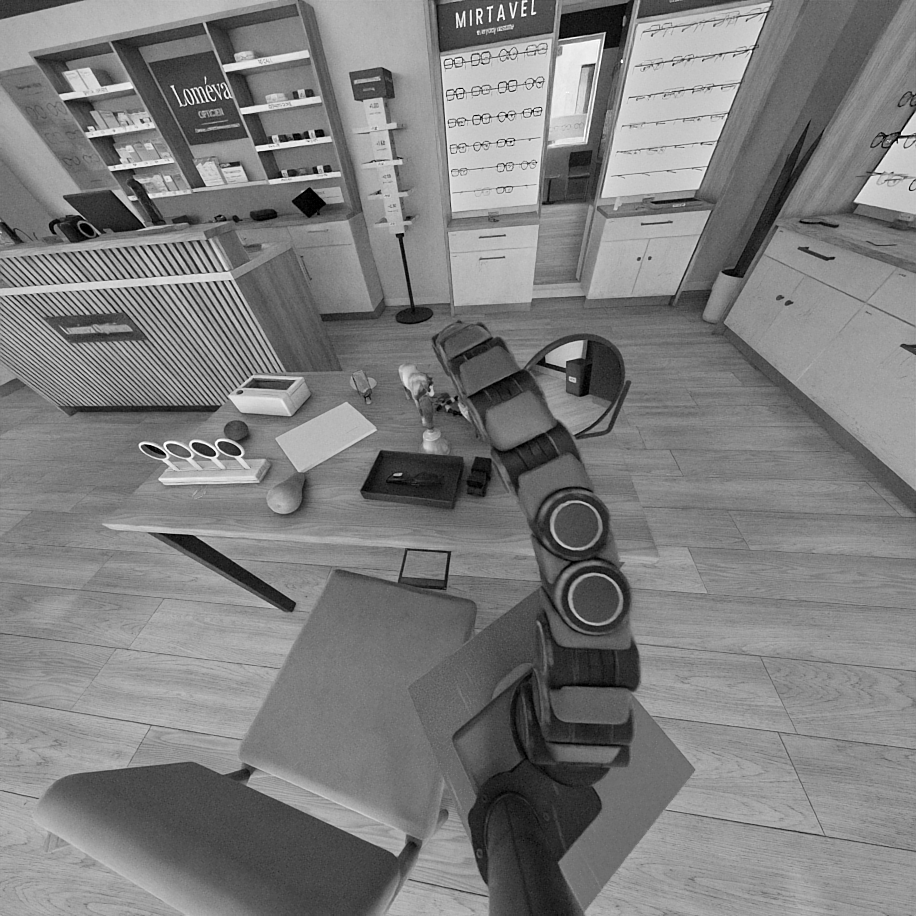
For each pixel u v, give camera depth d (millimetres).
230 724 1012
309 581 1329
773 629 1061
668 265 2633
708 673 995
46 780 957
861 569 1168
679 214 2378
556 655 227
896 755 839
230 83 2213
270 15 2036
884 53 1422
